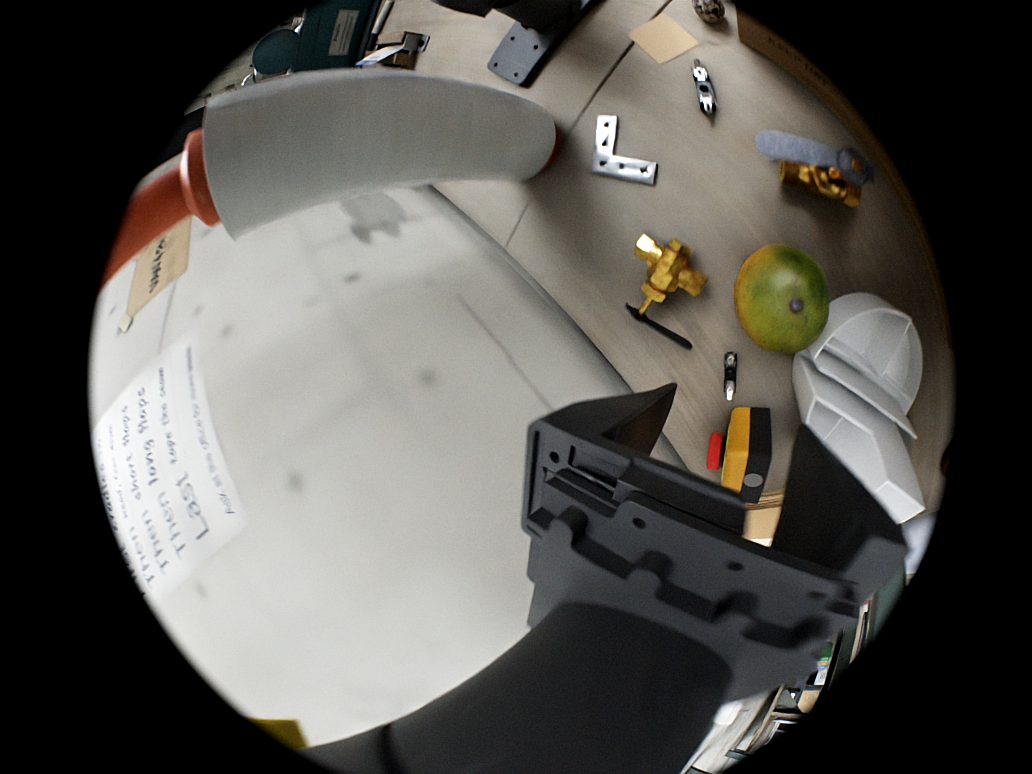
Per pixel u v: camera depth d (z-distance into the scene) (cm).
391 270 22.9
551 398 24.8
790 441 16.5
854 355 7.8
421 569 14.0
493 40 10.4
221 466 9.2
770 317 10.5
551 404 24.5
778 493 18.9
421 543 14.8
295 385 14.8
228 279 13.2
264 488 10.9
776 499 18.6
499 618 14.2
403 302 22.1
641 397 8.8
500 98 10.2
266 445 12.1
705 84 6.2
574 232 22.9
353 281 20.4
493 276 28.6
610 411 7.5
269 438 12.4
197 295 10.6
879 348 5.7
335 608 9.7
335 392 16.3
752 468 14.9
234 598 5.4
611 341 27.6
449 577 14.5
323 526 12.2
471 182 26.5
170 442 6.3
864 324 6.9
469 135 10.7
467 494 17.8
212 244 12.3
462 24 8.8
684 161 12.2
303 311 17.0
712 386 21.4
